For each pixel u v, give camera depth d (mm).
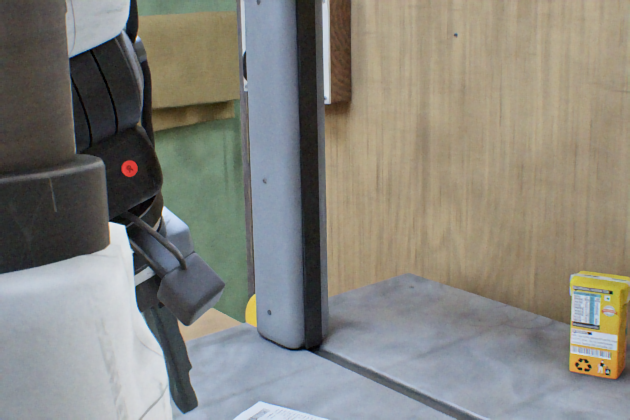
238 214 3026
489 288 1330
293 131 1070
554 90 1192
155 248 493
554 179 1214
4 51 166
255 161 1115
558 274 1235
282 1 1034
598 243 1180
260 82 1082
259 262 1143
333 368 1083
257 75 1084
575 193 1194
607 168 1152
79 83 447
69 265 166
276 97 1063
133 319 198
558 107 1191
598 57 1136
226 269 3033
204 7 2819
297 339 1128
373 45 1426
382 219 1476
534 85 1214
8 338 153
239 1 1651
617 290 1013
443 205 1371
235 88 2832
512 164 1262
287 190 1083
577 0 1145
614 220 1157
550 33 1182
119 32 448
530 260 1266
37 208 166
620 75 1117
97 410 160
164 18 2646
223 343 1161
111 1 410
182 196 2882
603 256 1177
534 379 1044
